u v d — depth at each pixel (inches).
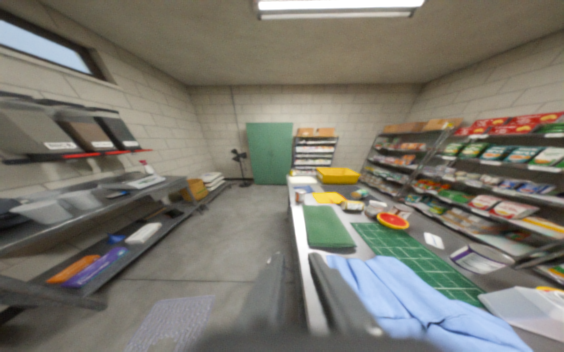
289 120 96.97
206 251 48.03
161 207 65.06
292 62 59.57
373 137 103.30
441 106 73.30
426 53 53.41
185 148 84.61
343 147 108.82
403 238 20.95
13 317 30.21
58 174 36.36
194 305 32.23
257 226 61.79
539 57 45.53
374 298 12.95
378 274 14.82
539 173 45.33
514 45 48.90
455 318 10.75
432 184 65.43
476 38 45.48
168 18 37.84
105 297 34.08
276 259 3.70
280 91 86.27
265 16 35.12
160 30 42.01
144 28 41.24
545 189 38.73
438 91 74.76
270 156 98.34
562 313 8.94
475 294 13.39
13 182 30.25
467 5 34.25
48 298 23.95
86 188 41.10
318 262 3.34
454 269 15.96
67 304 26.83
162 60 57.97
